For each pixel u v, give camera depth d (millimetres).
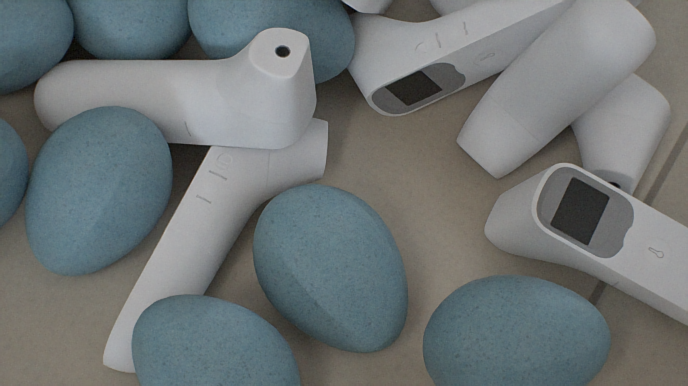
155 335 693
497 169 792
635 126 787
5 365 752
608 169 783
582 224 753
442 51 784
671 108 835
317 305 726
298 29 770
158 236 787
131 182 734
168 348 690
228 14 767
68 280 774
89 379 751
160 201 749
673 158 821
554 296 715
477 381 712
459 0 824
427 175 810
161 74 767
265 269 734
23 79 788
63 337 760
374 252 728
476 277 785
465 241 794
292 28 769
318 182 805
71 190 732
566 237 748
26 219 753
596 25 685
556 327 706
